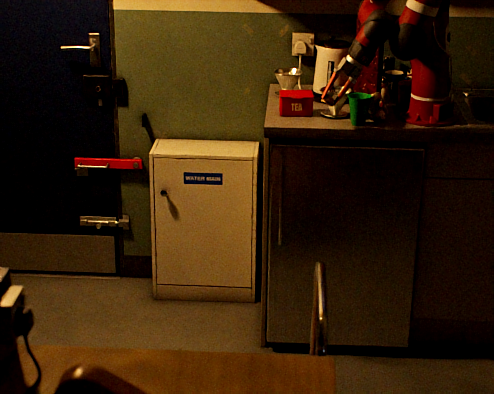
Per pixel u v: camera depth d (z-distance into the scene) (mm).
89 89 3898
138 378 1889
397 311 3551
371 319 3570
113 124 3980
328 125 3336
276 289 3546
